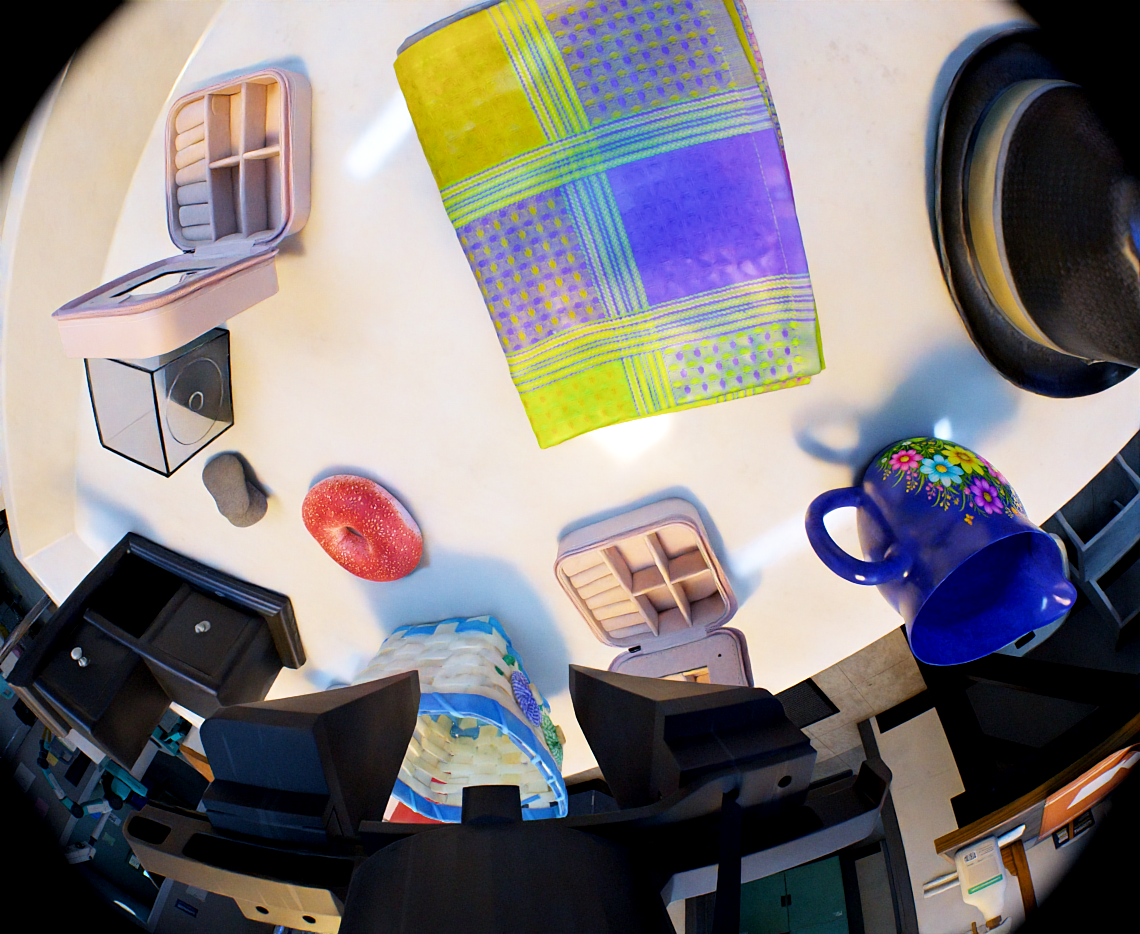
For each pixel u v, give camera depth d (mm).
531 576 359
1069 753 542
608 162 207
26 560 376
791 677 399
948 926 860
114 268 256
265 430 317
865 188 202
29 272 194
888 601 232
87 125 156
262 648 402
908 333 238
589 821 75
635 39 170
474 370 280
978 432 261
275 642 425
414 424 303
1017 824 574
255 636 387
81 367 301
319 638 441
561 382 261
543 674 423
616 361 258
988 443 264
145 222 238
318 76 194
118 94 158
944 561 181
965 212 191
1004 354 228
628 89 184
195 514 375
